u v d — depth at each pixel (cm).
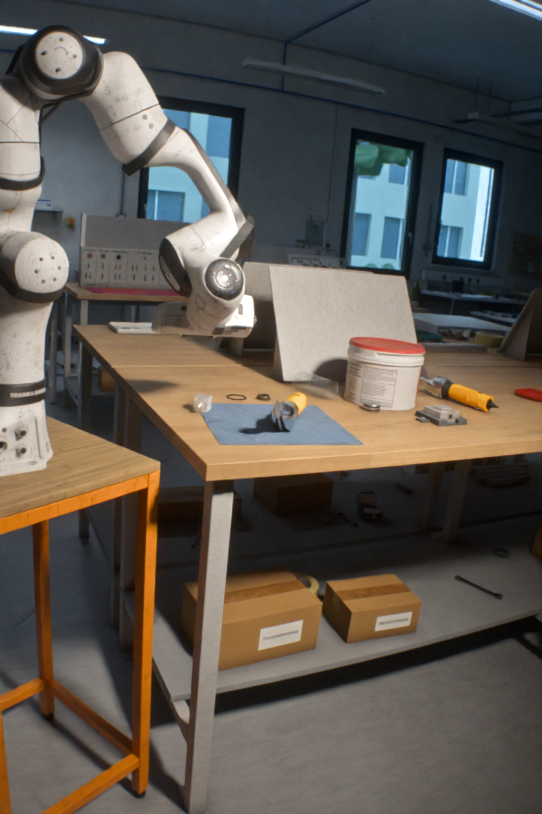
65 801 113.7
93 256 391.3
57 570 226.6
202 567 114.3
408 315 184.6
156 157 101.8
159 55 644.0
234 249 111.1
